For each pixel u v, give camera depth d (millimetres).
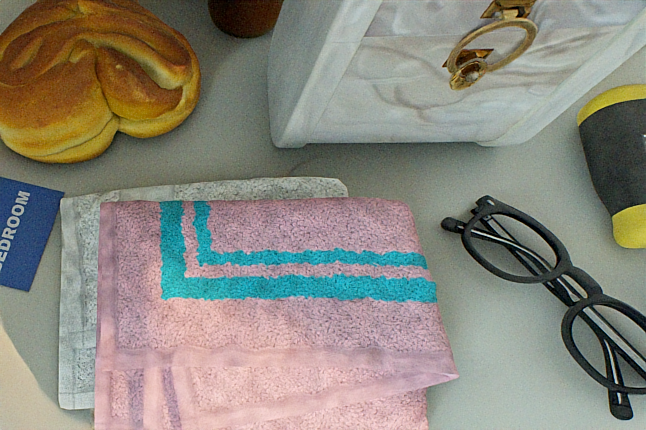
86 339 300
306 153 369
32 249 337
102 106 340
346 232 291
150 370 278
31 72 329
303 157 368
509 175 362
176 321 274
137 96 335
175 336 272
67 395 298
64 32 340
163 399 278
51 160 348
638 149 335
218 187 319
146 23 354
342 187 325
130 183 358
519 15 255
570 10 263
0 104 330
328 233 291
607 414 306
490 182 360
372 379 277
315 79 293
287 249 289
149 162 365
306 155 368
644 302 330
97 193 331
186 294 280
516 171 364
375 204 299
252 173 362
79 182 358
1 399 303
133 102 336
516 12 255
